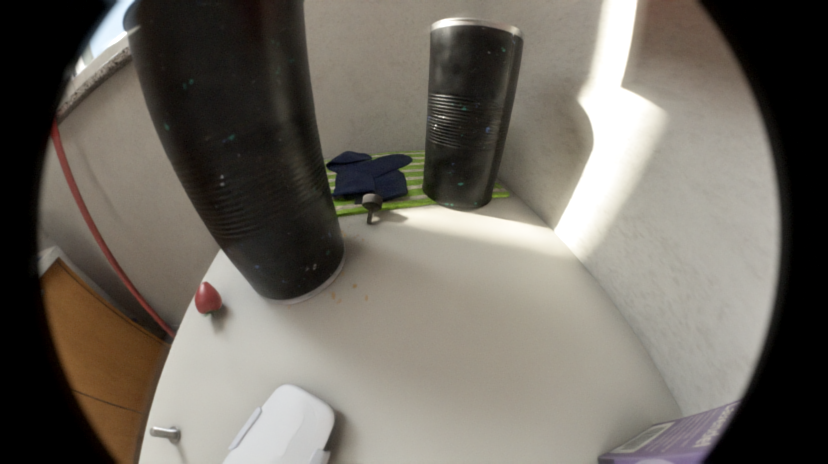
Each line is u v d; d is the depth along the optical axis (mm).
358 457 70
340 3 212
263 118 71
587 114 144
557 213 213
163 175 302
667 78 59
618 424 63
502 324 133
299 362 109
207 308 113
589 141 150
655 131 84
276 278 122
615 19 73
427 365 113
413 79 329
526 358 112
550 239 206
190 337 104
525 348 118
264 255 107
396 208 245
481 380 104
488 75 143
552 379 98
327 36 248
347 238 204
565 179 193
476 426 83
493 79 145
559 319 132
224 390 83
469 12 247
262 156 80
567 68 146
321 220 132
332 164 341
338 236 164
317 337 124
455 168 210
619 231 133
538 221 233
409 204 246
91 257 317
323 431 70
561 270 171
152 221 359
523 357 113
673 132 70
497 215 240
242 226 90
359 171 291
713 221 52
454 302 149
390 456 72
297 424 69
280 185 94
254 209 89
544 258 184
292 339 121
